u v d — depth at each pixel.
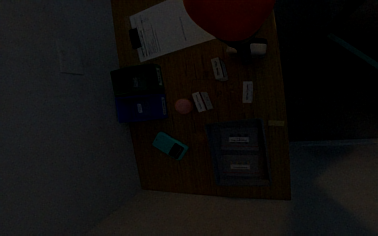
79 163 0.501
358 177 0.625
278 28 1.127
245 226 0.461
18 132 0.368
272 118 0.534
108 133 0.616
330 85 1.079
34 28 0.407
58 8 0.466
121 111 0.647
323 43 1.054
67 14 0.493
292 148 1.087
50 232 0.398
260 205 0.549
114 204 0.602
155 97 0.653
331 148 0.993
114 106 0.654
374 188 0.536
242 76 0.545
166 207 0.596
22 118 0.378
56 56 0.461
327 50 1.053
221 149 0.599
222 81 0.568
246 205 0.558
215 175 0.581
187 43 0.583
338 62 1.043
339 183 0.607
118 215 0.568
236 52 0.504
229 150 0.590
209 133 0.588
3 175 0.331
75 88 0.512
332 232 0.390
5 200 0.327
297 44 1.106
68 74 0.493
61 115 0.466
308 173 0.724
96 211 0.531
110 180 0.600
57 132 0.452
